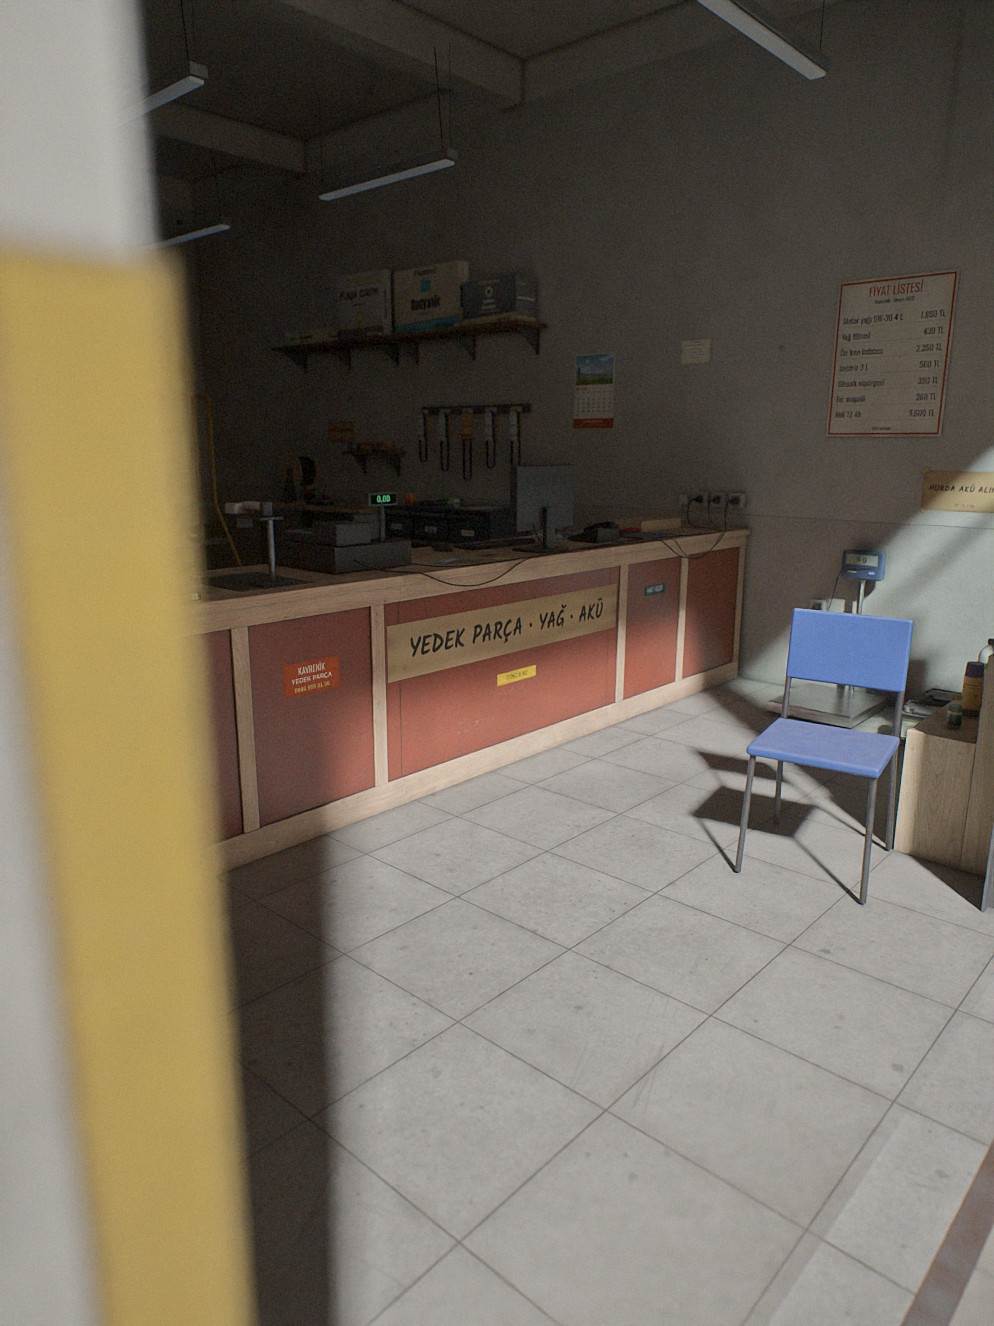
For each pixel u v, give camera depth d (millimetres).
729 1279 1550
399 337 6722
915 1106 1958
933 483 4647
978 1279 1551
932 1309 1496
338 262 7436
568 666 4280
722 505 5422
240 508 3130
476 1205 1698
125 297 250
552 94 5790
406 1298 1512
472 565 3659
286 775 3153
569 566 4141
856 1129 1892
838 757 2819
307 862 3085
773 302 5052
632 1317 1481
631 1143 1851
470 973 2442
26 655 246
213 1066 315
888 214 4578
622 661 4600
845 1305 1504
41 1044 271
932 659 4799
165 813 285
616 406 5861
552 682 4207
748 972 2454
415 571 3478
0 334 229
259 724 3035
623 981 2410
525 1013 2272
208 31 5501
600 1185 1745
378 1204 1699
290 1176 1763
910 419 4666
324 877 2979
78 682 258
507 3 5133
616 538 4602
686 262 5363
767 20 3507
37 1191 278
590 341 5911
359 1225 1653
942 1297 1518
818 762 2812
